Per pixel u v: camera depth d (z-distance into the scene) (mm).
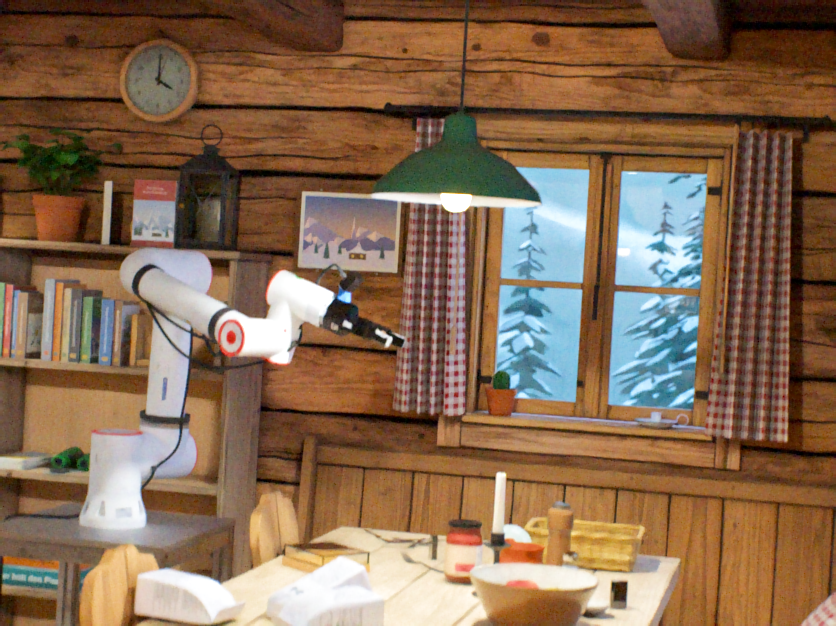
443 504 4482
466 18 3091
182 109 4673
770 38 4309
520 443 4459
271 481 4717
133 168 4756
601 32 4418
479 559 3311
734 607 4269
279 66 4638
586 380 4486
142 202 4503
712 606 4282
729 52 4336
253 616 2888
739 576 4275
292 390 4641
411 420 4643
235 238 4675
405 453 4501
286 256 4644
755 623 4252
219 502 4404
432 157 3004
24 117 4834
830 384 4280
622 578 3487
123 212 4759
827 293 4279
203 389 4686
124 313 4506
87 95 4790
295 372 4637
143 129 4744
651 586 3411
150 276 3518
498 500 3197
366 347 4582
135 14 4756
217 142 4691
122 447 3566
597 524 3730
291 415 4641
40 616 4815
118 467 3565
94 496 3575
